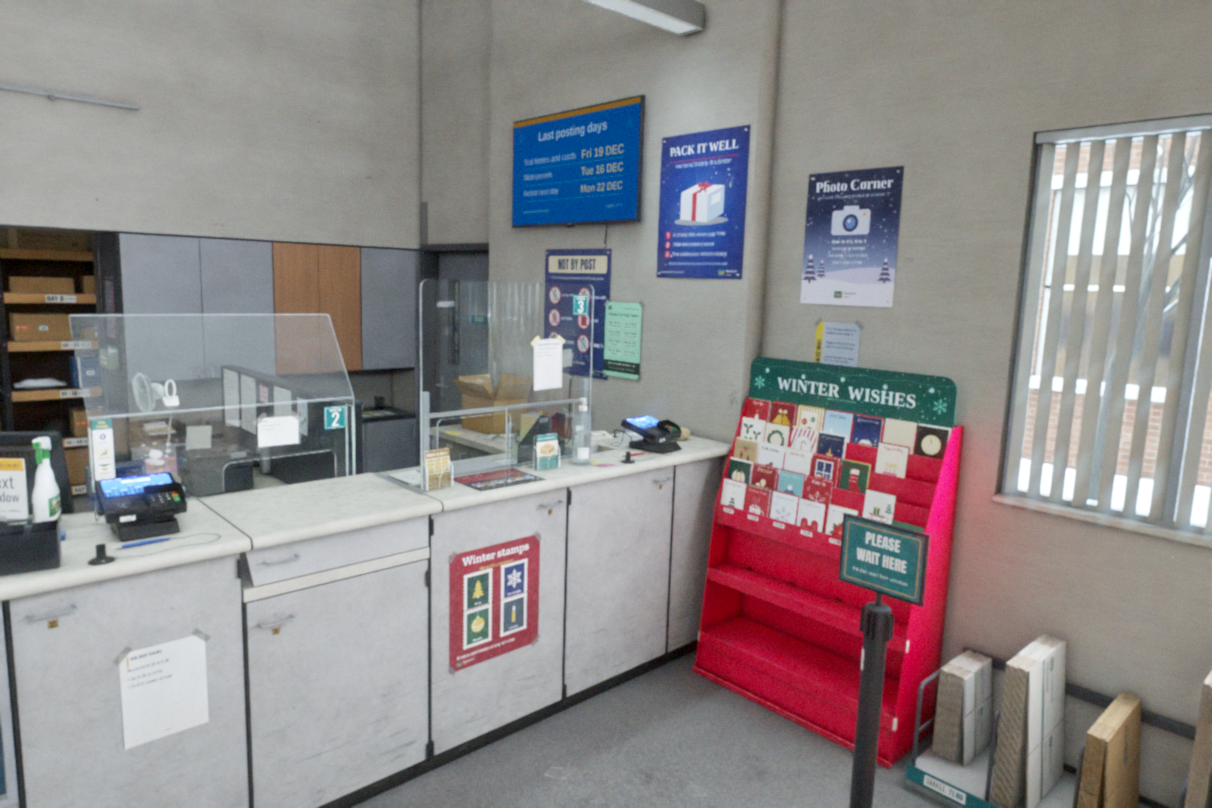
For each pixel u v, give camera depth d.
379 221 5.836
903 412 3.209
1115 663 2.803
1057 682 2.840
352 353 5.826
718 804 2.804
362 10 5.546
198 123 4.925
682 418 4.048
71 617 2.035
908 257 3.246
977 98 2.999
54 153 4.444
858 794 2.209
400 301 6.040
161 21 4.718
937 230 3.150
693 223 3.892
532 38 4.697
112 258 4.791
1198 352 2.616
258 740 2.423
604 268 4.385
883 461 3.232
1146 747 2.752
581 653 3.358
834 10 3.403
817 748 3.167
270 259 5.335
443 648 2.858
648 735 3.220
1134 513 2.773
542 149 4.582
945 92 3.085
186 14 4.804
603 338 4.433
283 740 2.479
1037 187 2.929
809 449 3.479
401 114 5.847
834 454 3.385
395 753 2.774
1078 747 2.914
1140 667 2.747
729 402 3.815
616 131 4.125
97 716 2.107
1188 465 2.620
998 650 3.100
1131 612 2.754
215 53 4.941
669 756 3.081
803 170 3.576
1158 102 2.584
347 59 5.517
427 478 2.790
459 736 2.961
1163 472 2.687
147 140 4.748
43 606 1.990
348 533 2.542
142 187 4.761
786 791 2.889
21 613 1.960
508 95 4.911
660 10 3.523
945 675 2.976
